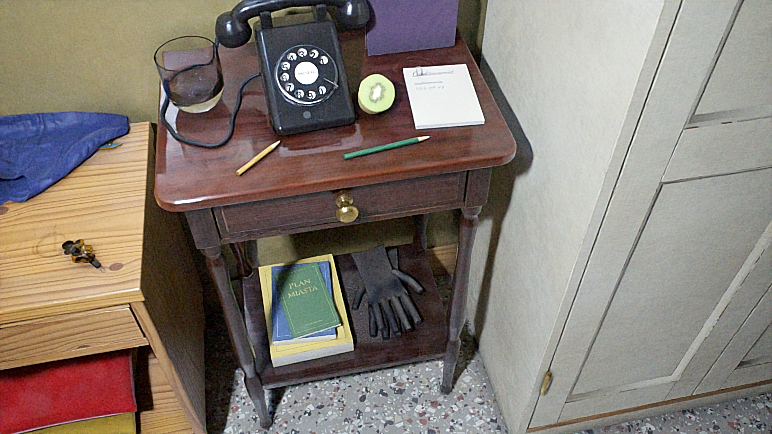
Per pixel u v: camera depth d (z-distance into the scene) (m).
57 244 0.984
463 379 1.517
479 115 0.957
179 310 1.225
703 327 1.192
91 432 1.246
